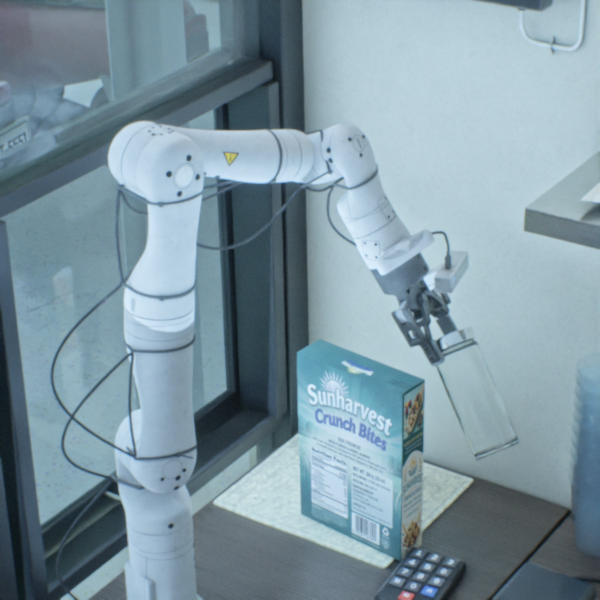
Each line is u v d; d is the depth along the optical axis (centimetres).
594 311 242.6
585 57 226.4
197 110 235.8
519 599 223.2
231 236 265.5
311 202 265.4
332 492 251.5
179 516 223.7
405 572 241.4
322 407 245.5
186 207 202.1
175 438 215.8
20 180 209.6
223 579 244.9
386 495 243.5
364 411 239.7
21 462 220.5
